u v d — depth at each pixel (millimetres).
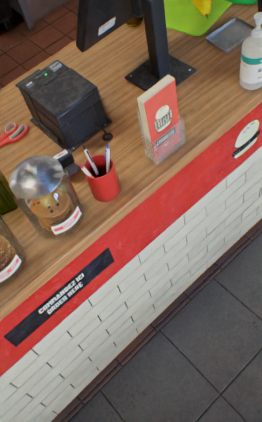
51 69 1240
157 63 1285
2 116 1368
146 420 1662
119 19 1246
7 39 3221
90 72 1422
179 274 1656
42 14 3293
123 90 1348
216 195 1467
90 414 1704
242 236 2021
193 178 1278
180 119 1240
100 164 1105
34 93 1195
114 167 1069
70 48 1509
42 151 1257
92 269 1184
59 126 1165
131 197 1113
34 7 3223
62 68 1240
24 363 1233
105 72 1410
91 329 1405
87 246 1090
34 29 3240
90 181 1057
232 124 1236
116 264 1262
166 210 1280
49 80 1203
